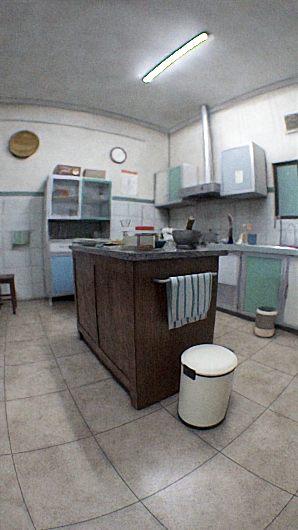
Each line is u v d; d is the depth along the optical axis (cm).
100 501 40.8
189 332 109.4
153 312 94.2
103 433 77.4
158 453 67.5
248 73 186.3
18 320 200.8
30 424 73.3
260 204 253.7
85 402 98.1
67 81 204.8
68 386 110.0
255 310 211.2
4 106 207.9
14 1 46.5
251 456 60.5
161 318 97.2
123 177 344.2
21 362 126.2
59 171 248.8
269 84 198.4
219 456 63.6
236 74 193.4
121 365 106.6
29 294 276.5
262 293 204.0
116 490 47.1
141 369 93.6
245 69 179.6
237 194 249.7
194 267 106.0
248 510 33.9
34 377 112.5
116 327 106.6
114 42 144.6
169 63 184.2
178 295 92.6
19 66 147.0
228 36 128.0
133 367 93.1
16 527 17.5
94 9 90.6
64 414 86.1
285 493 36.5
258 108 228.9
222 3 82.1
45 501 34.6
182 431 80.7
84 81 211.9
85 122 290.0
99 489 46.4
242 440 70.8
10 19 68.1
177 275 100.0
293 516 24.3
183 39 142.0
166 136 384.6
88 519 31.6
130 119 331.1
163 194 363.5
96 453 64.8
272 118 216.6
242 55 154.8
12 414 76.1
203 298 101.1
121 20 111.5
